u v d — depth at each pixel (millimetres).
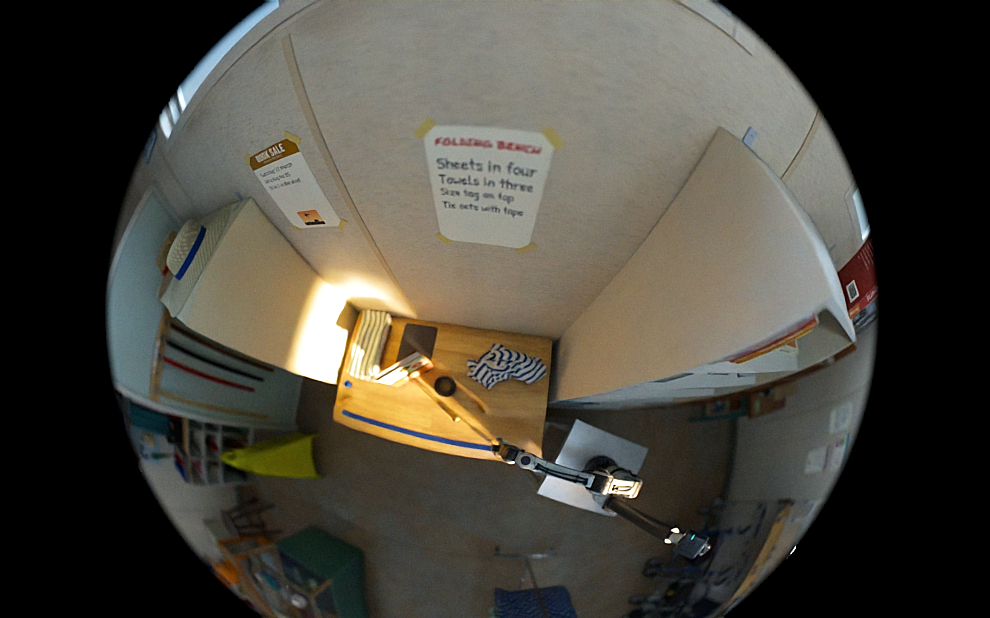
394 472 1464
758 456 967
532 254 579
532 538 1259
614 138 268
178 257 224
